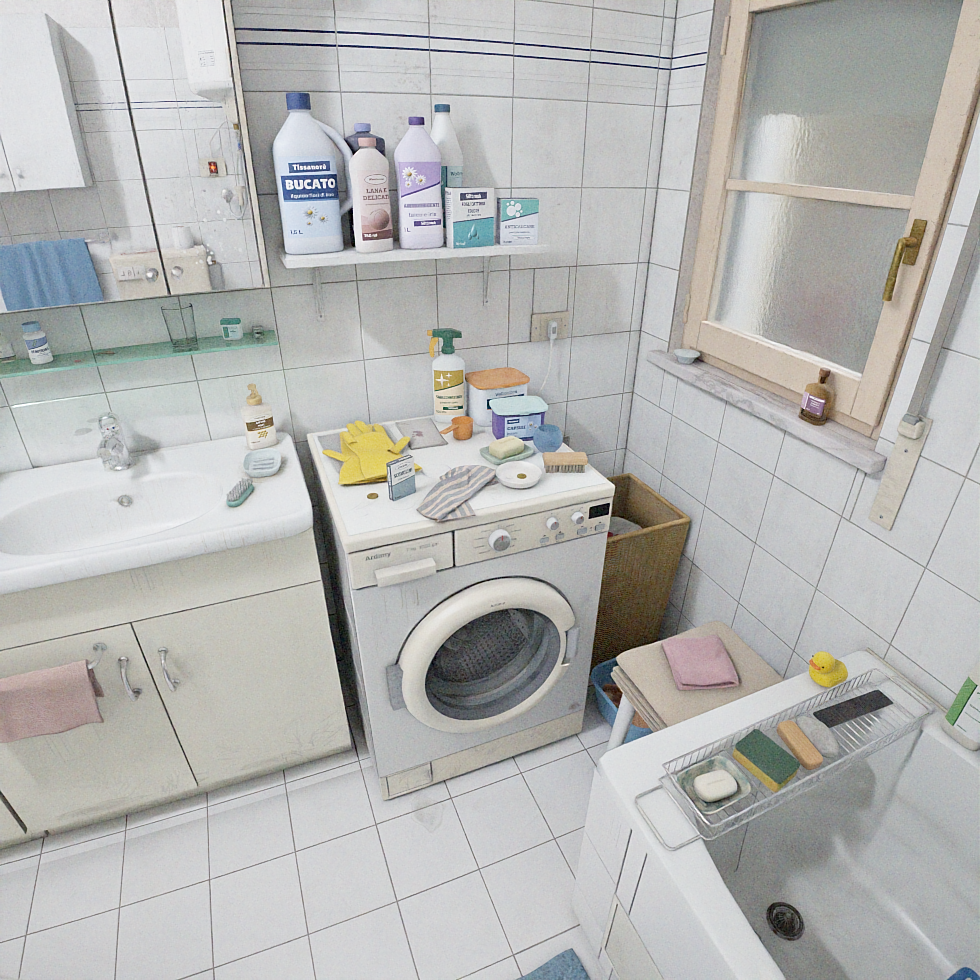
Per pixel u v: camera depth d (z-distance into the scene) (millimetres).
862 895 1203
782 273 1370
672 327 1715
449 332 1497
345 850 1448
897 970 1075
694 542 1795
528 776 1636
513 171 1477
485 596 1287
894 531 1179
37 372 1187
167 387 1406
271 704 1437
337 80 1244
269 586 1282
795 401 1406
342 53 1223
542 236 1586
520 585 1325
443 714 1411
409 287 1517
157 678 1281
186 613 1235
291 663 1402
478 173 1448
